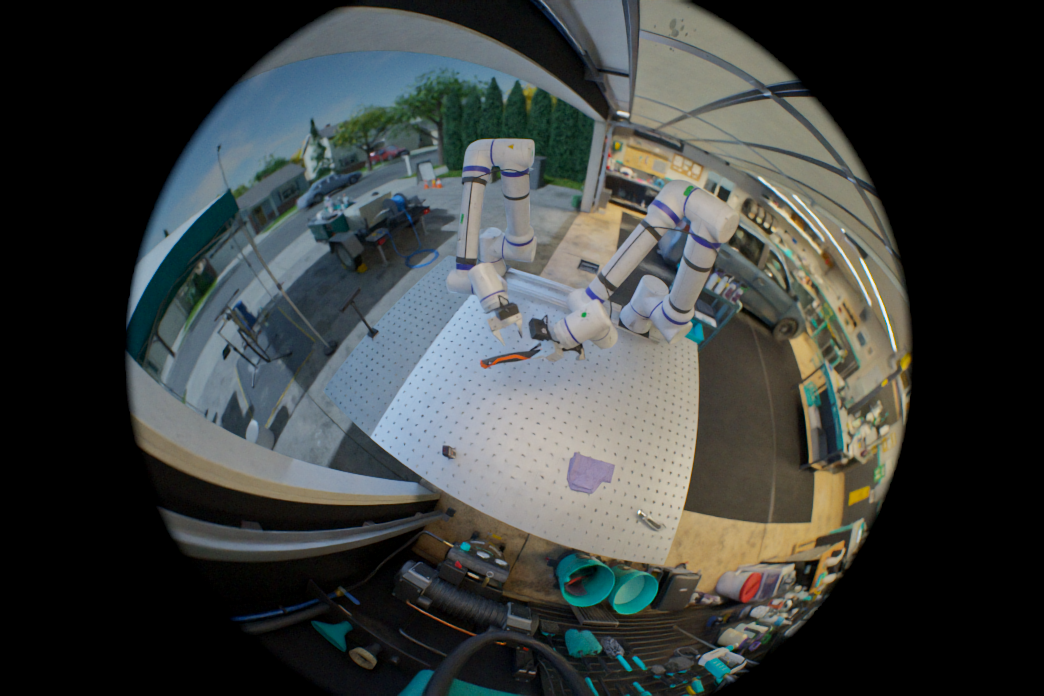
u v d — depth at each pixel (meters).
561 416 0.928
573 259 3.001
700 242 0.482
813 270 2.287
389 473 1.432
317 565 0.296
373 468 1.436
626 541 0.618
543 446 0.856
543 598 0.941
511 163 0.640
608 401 0.967
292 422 1.526
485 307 0.757
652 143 3.149
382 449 1.535
